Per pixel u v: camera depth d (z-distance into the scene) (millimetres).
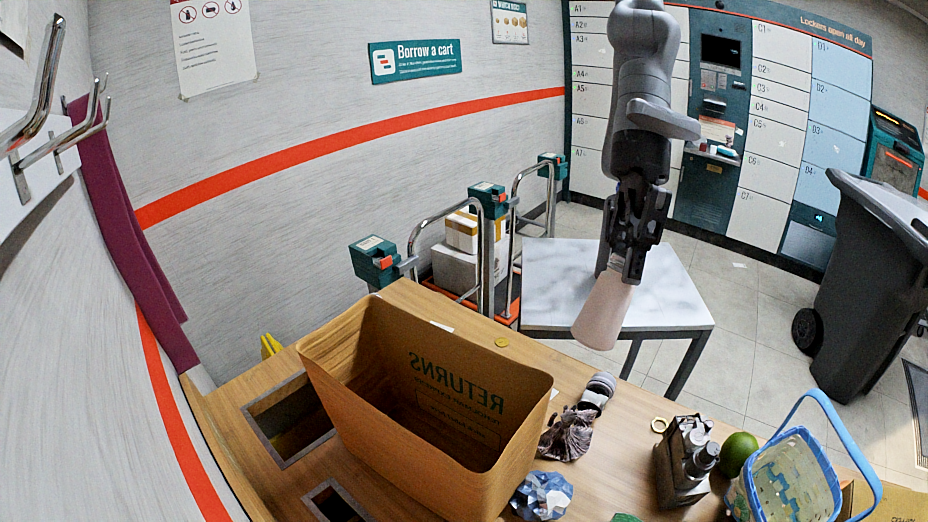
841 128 1224
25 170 112
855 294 880
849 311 916
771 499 274
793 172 1673
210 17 909
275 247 1437
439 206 2121
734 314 1744
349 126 1521
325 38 1279
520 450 324
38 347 101
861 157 1152
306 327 1672
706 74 1902
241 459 475
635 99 311
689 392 1367
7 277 88
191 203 1111
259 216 1342
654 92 342
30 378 80
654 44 353
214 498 262
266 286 1452
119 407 185
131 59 762
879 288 699
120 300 372
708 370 1446
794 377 1205
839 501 146
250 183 1271
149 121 897
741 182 2040
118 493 104
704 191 2304
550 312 738
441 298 840
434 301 832
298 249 1525
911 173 767
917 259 430
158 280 495
